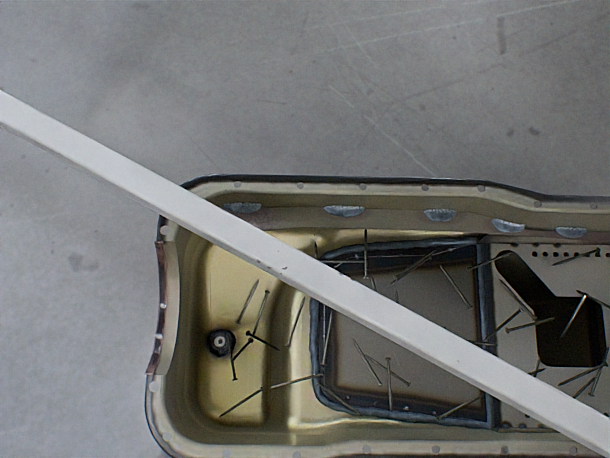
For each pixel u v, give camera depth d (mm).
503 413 571
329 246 623
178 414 508
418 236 613
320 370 578
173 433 470
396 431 534
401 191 525
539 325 699
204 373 626
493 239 598
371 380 576
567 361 690
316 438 519
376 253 608
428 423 565
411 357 582
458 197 528
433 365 581
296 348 583
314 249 595
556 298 703
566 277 605
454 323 591
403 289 598
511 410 572
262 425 607
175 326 523
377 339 585
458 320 592
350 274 601
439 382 577
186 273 560
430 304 595
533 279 689
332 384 574
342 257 606
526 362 584
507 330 585
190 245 563
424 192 525
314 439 511
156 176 451
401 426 560
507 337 589
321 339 586
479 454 472
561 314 703
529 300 704
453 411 563
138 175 450
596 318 696
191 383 591
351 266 603
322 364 573
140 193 447
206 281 625
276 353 610
